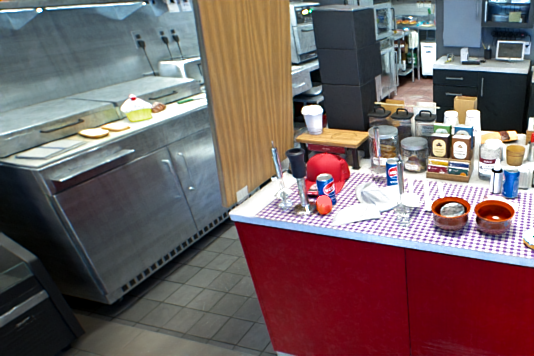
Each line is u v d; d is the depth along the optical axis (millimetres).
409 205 1405
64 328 1877
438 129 1692
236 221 1482
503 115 3726
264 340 2004
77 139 1967
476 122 1796
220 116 1292
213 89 1231
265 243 1493
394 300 1474
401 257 1362
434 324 1484
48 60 2288
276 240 1471
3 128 1819
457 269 1328
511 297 1330
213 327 2076
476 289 1350
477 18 3687
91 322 2101
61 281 2087
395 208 1383
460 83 3678
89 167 1844
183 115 2361
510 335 1417
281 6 1443
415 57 6980
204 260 2563
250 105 1423
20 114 2002
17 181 1760
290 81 1628
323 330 1666
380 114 1848
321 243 1422
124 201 2067
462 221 1317
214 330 2059
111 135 2019
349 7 1700
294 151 1367
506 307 1357
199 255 2609
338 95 1837
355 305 1540
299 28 3483
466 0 3636
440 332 1498
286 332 1736
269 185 1638
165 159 2271
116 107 2217
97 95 2325
